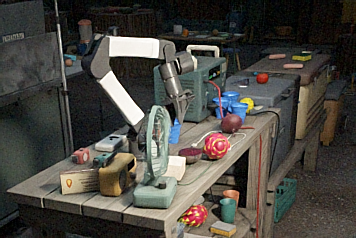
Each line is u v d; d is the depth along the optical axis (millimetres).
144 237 1597
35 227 1813
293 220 3340
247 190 2660
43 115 3197
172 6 9985
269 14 10647
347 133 4902
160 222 1516
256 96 2668
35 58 2998
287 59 3648
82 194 1673
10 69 2835
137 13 7082
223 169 1911
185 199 1630
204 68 2277
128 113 1852
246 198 2920
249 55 8598
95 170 1671
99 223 1645
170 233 1589
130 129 1945
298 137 3415
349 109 5626
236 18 9682
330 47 9038
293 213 3428
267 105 2656
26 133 3086
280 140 2926
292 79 3012
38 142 3197
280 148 2961
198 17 9890
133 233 1608
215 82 2412
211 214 2645
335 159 4310
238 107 2276
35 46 2983
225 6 9929
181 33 6953
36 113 3137
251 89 2798
